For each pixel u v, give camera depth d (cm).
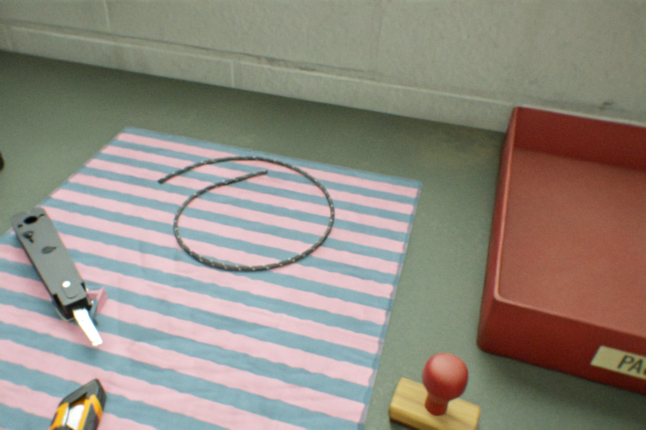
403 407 39.5
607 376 43.0
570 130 66.8
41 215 55.2
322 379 43.4
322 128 74.3
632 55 66.2
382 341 46.5
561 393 43.1
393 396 40.4
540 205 61.4
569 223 59.1
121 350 45.1
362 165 67.5
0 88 81.1
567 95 71.2
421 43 72.8
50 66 87.4
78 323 47.1
